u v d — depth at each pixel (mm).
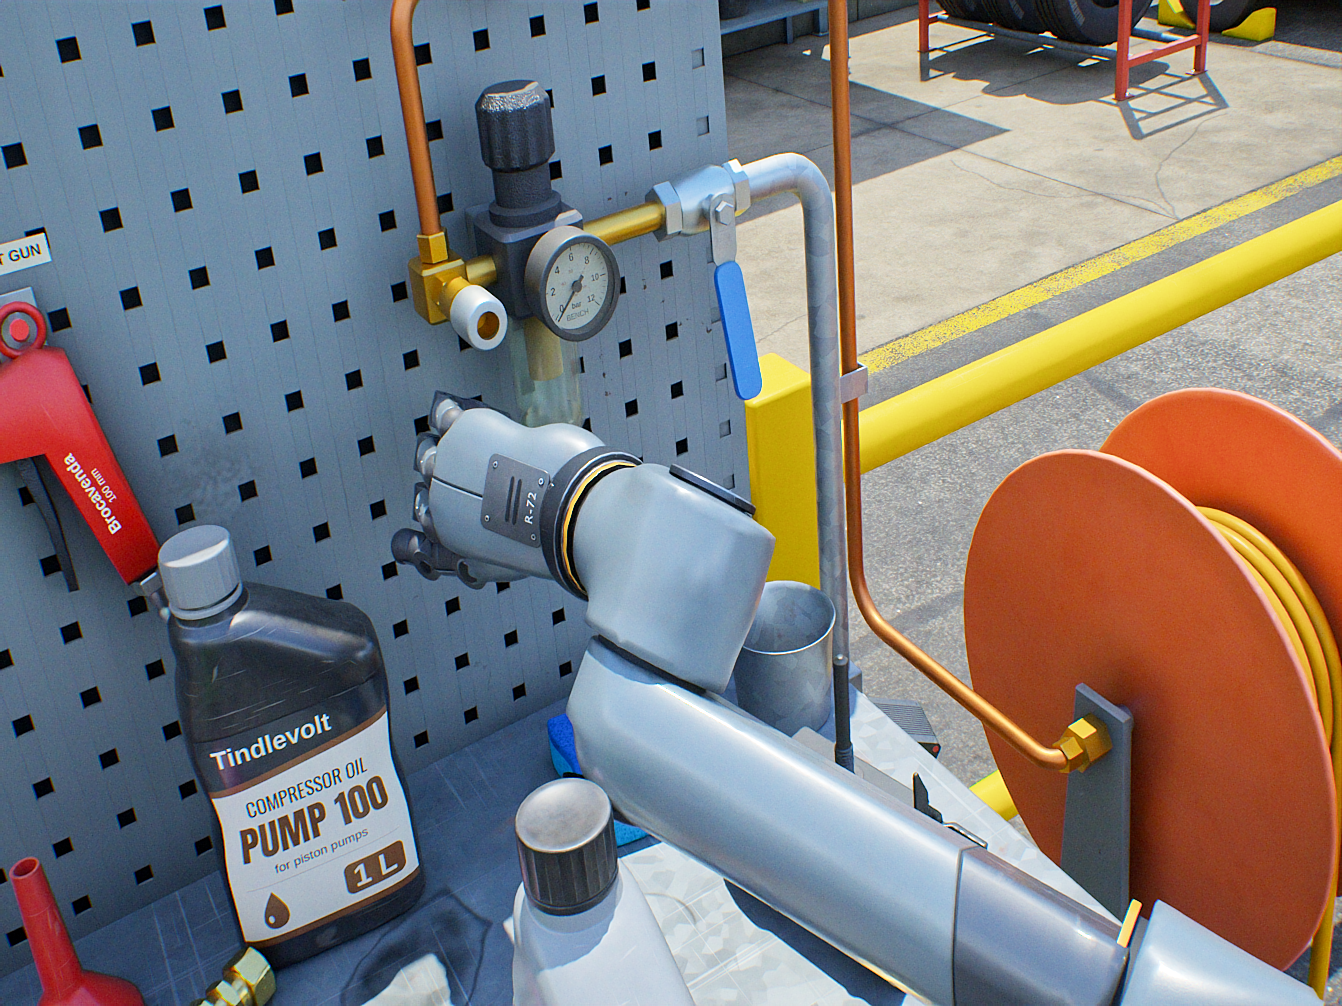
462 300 715
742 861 551
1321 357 3294
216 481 786
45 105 681
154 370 767
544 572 684
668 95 872
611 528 599
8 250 691
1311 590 889
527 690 952
